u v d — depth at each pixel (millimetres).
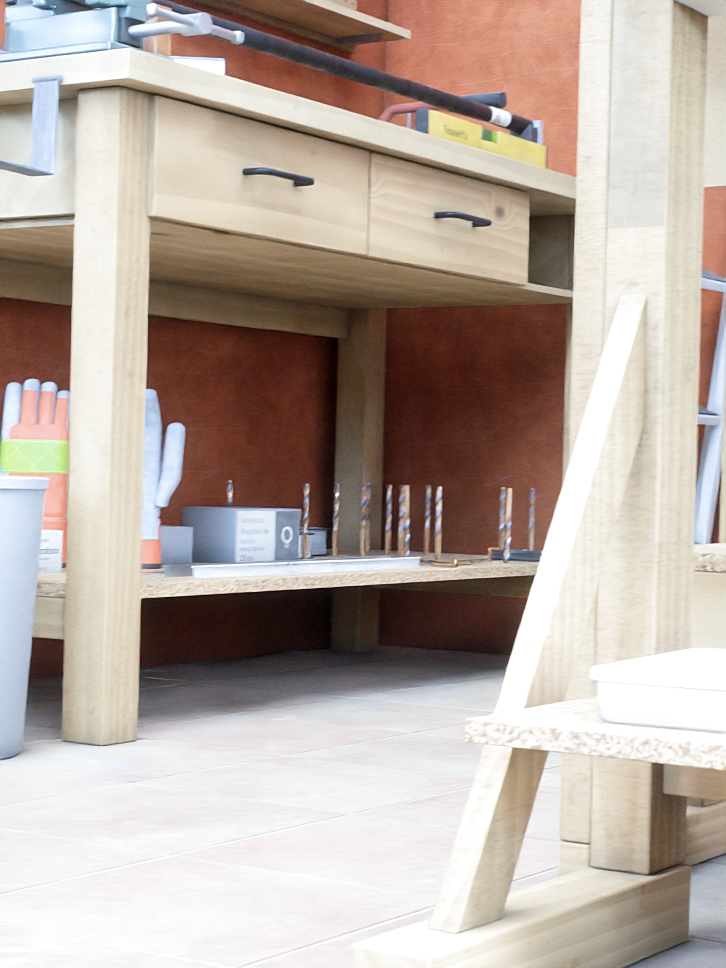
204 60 3222
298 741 2715
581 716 1330
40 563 2887
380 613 4252
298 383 4022
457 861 1368
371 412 4056
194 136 2724
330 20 3901
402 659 3936
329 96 4086
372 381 4057
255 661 3818
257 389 3909
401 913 1676
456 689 3418
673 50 1549
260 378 3916
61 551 2928
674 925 1579
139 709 3024
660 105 1549
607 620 1569
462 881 1358
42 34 2681
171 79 2636
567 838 1743
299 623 4045
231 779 2370
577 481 1489
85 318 2639
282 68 3950
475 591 3911
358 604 4043
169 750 2598
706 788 1545
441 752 2645
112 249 2615
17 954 1503
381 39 4061
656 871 1562
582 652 1737
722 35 1676
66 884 1757
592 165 1736
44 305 3404
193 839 1984
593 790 1575
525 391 4070
